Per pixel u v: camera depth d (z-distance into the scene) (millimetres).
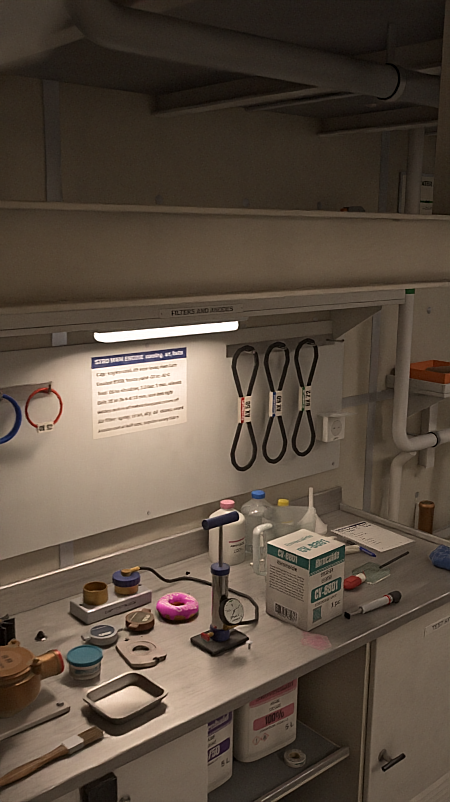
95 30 922
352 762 2054
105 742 1465
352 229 1030
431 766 2236
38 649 1786
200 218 867
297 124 2293
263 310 2002
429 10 1188
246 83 1729
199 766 1614
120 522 2108
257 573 2055
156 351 2088
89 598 1920
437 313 2901
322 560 1869
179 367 2147
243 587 2106
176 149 2036
